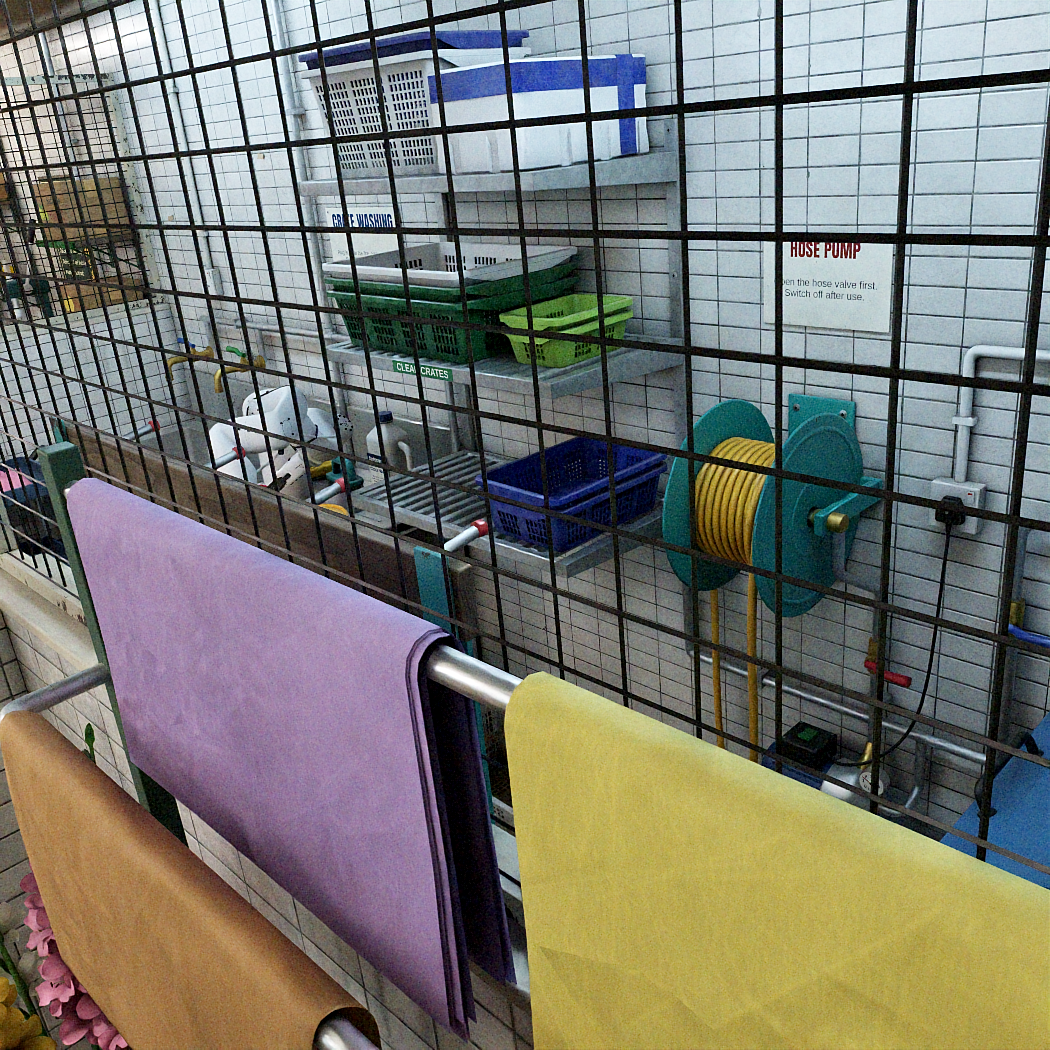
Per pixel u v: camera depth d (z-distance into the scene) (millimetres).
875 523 1935
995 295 1636
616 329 2033
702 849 368
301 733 592
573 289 2291
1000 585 1796
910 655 1978
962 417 1720
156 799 905
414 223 2610
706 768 369
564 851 433
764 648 2241
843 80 1696
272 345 3331
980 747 1935
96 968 762
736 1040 391
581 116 445
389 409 2972
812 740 2083
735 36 1808
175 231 3546
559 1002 476
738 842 353
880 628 427
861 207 1747
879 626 427
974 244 345
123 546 705
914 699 2005
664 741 386
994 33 1511
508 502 572
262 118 2939
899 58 1620
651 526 2157
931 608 1910
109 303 3754
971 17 1526
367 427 3048
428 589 745
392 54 1940
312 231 622
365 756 541
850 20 1655
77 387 3593
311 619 536
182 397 3882
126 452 1097
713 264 2001
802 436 1706
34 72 3934
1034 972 285
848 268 1796
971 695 1911
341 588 543
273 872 693
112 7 705
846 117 1713
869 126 1691
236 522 956
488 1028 711
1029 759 393
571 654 2743
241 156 3086
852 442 1840
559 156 1794
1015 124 1532
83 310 934
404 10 2379
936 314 1716
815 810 341
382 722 514
